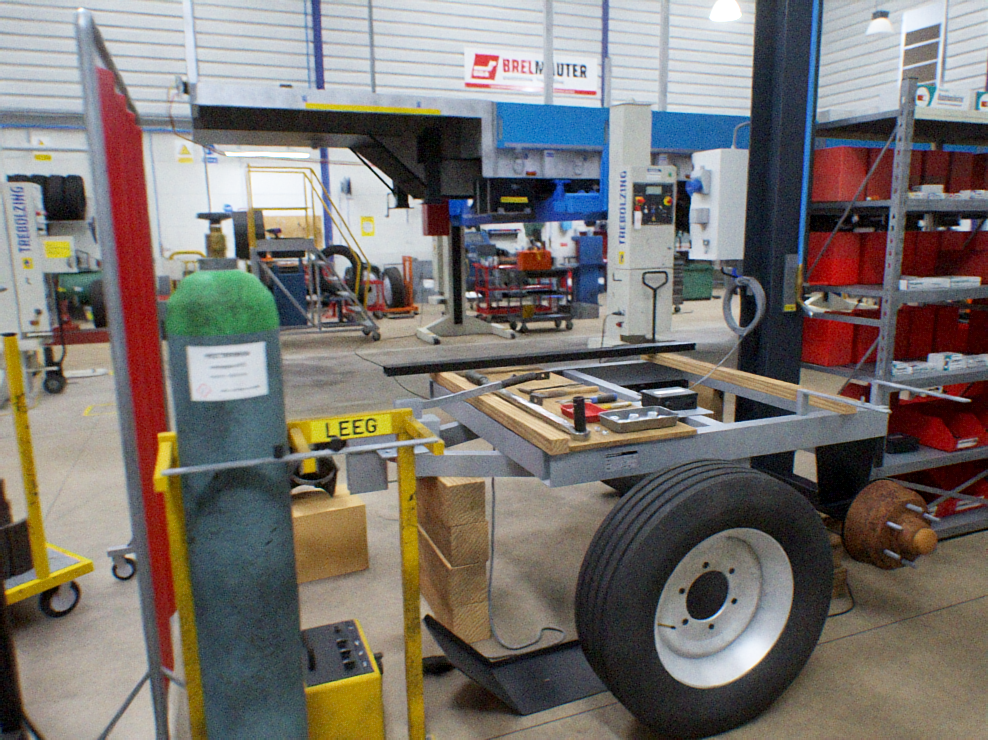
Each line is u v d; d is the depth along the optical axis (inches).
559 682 94.15
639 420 92.20
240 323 57.85
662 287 233.88
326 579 123.51
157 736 73.19
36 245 259.17
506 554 132.22
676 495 77.94
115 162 72.12
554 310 486.56
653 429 93.69
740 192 133.66
